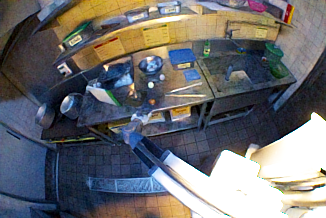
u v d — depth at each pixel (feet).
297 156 0.490
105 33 1.936
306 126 0.498
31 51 1.909
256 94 2.831
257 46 3.350
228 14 2.471
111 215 3.314
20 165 2.135
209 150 4.426
